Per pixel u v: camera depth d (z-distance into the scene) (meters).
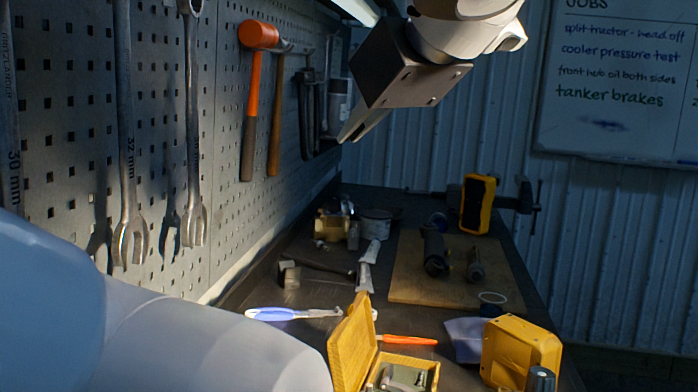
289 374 0.329
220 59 1.038
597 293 2.987
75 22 0.609
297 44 1.612
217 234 1.121
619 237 2.938
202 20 0.939
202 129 0.989
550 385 0.847
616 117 2.799
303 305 1.365
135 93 0.750
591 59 2.760
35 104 0.560
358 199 2.497
